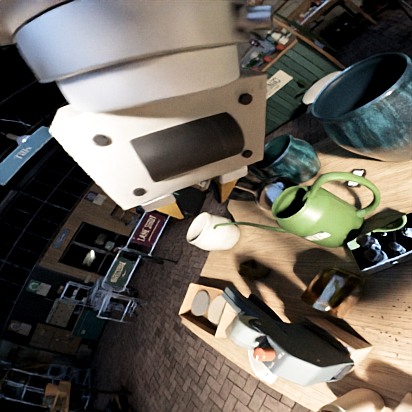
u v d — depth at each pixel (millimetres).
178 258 3496
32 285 5248
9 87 4018
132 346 2844
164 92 51
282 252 477
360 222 329
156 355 2086
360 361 189
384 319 211
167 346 2037
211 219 648
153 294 3492
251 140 103
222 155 87
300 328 244
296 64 1895
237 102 80
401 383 127
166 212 138
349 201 391
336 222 309
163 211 135
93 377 3537
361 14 1966
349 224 318
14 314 4616
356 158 429
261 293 448
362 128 264
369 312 236
